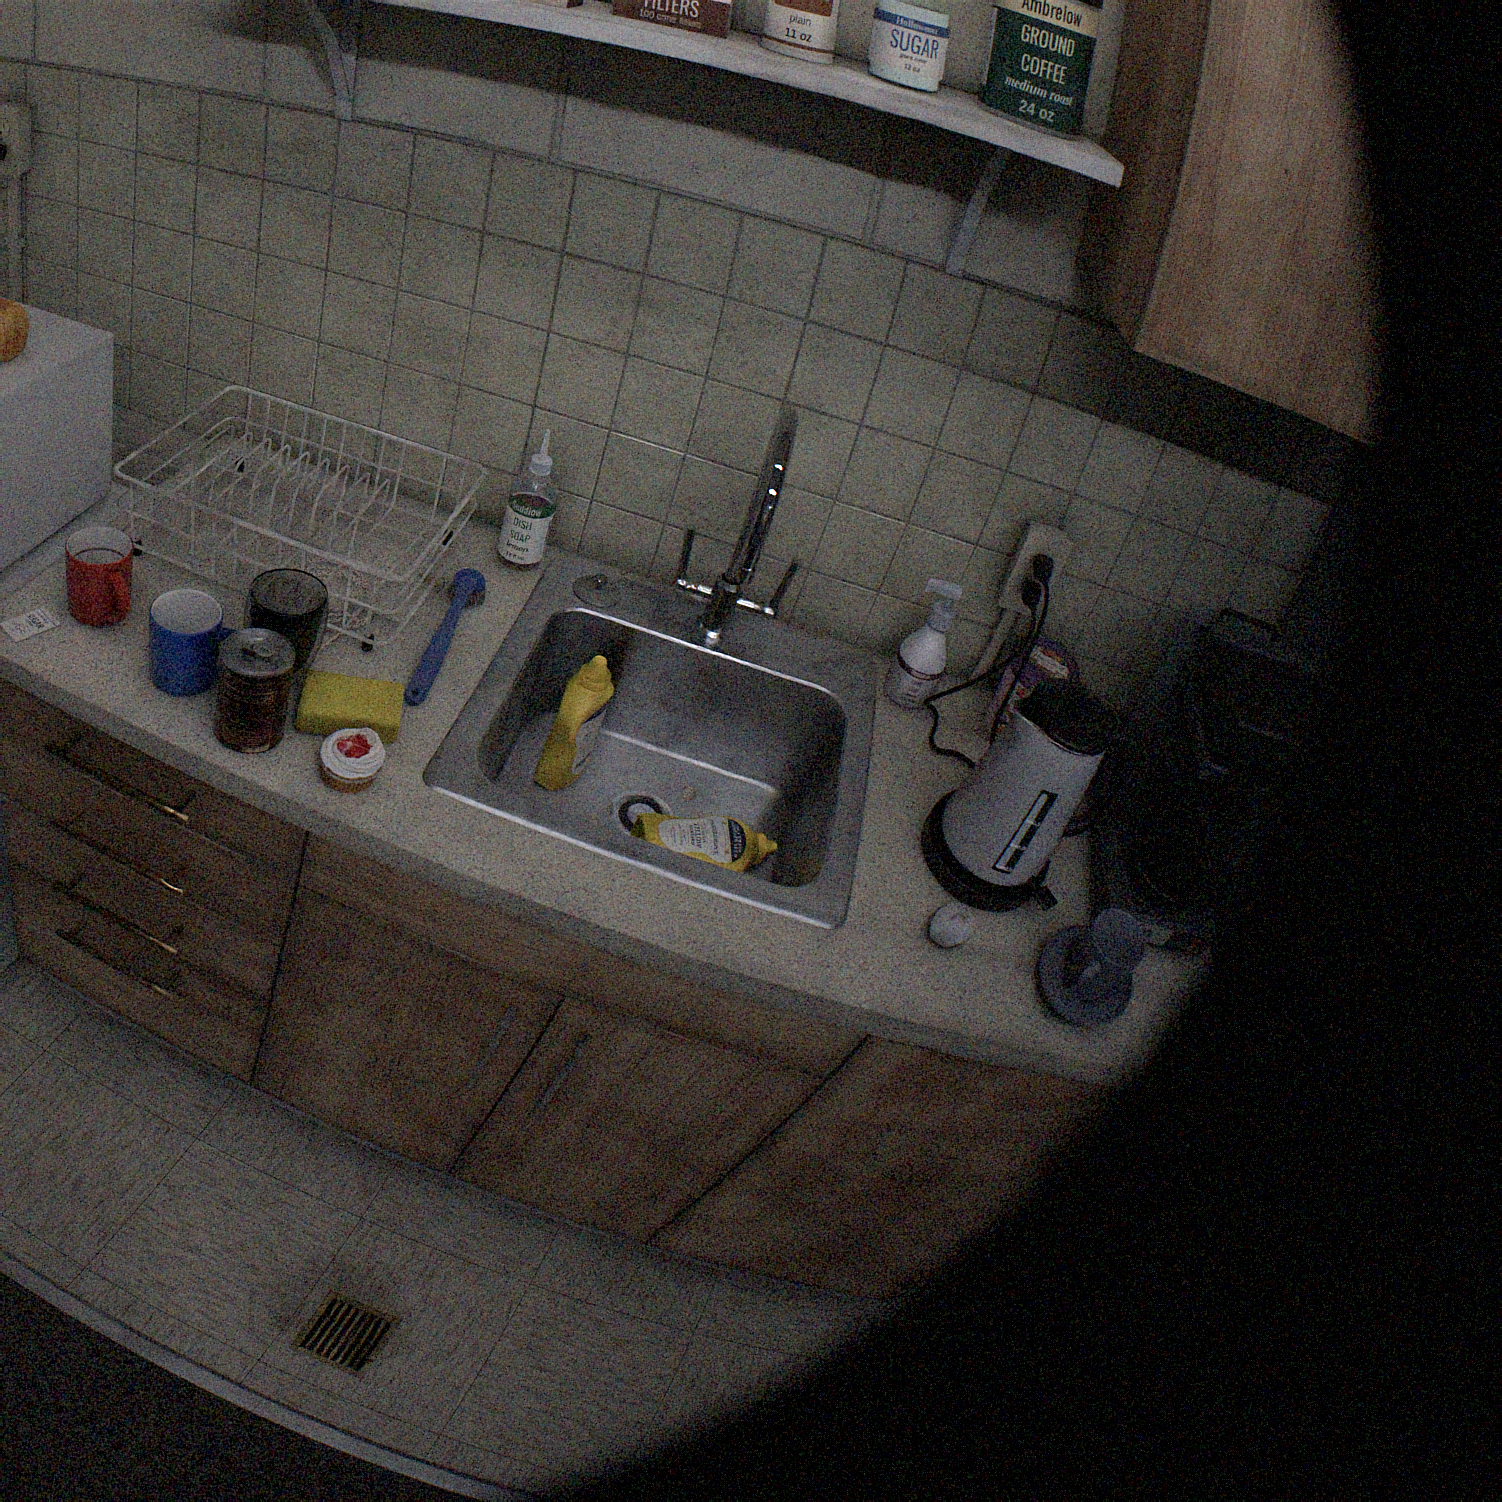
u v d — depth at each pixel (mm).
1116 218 778
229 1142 1398
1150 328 664
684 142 1165
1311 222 525
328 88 1408
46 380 1391
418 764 1072
